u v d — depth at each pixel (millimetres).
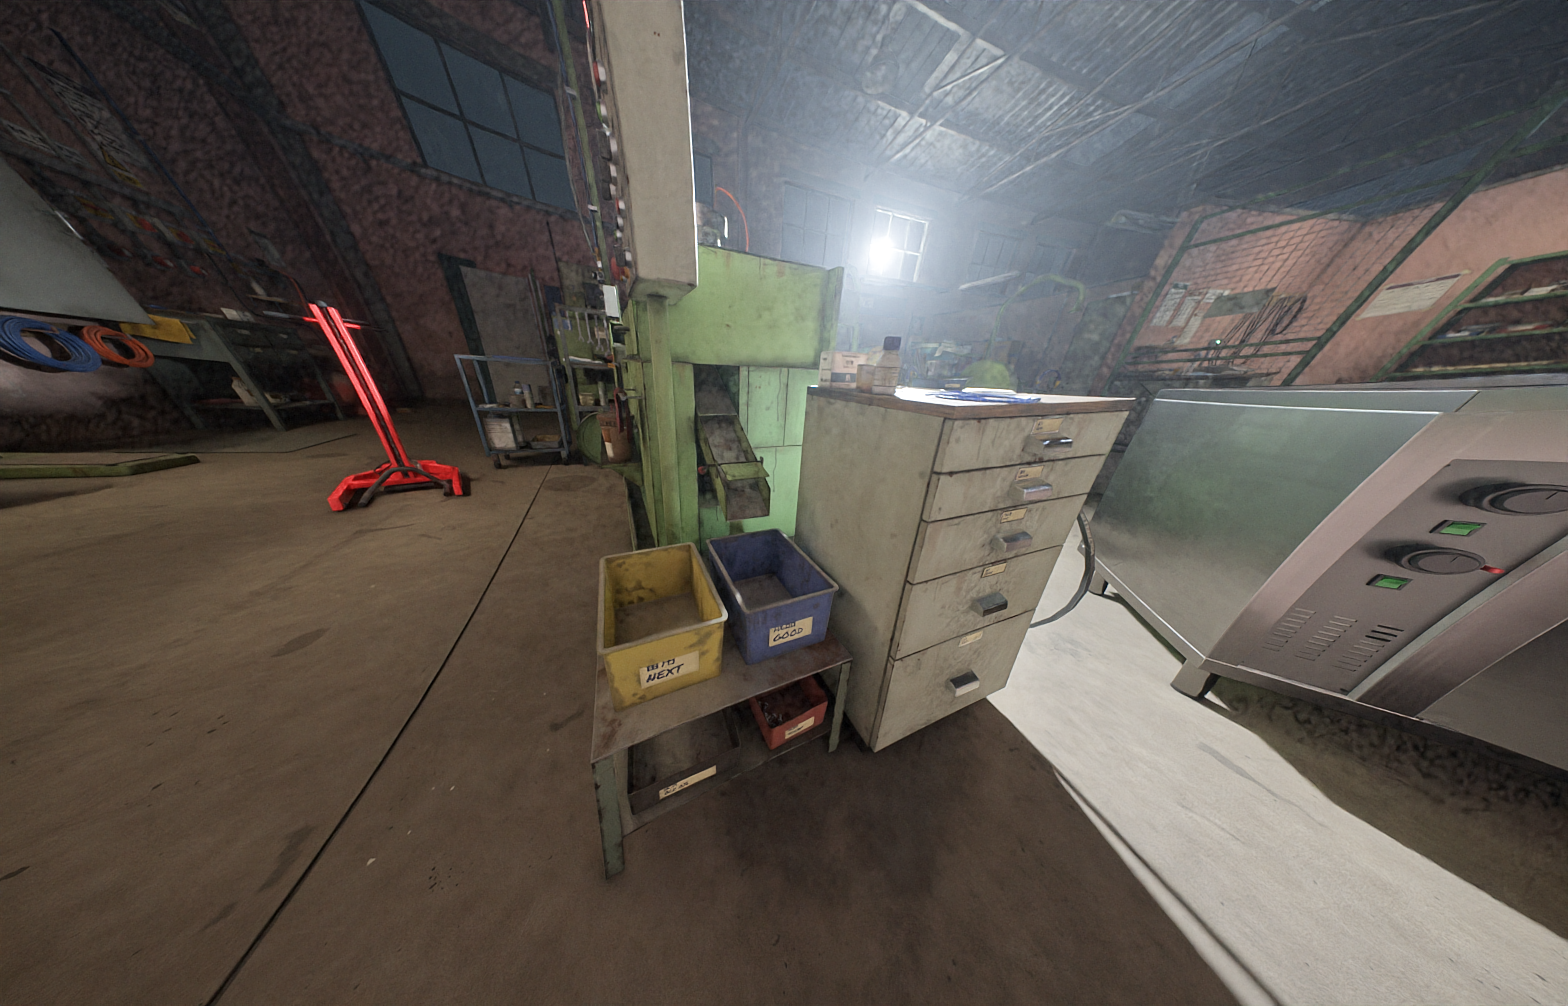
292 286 4392
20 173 2989
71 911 720
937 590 664
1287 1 6506
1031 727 953
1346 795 936
